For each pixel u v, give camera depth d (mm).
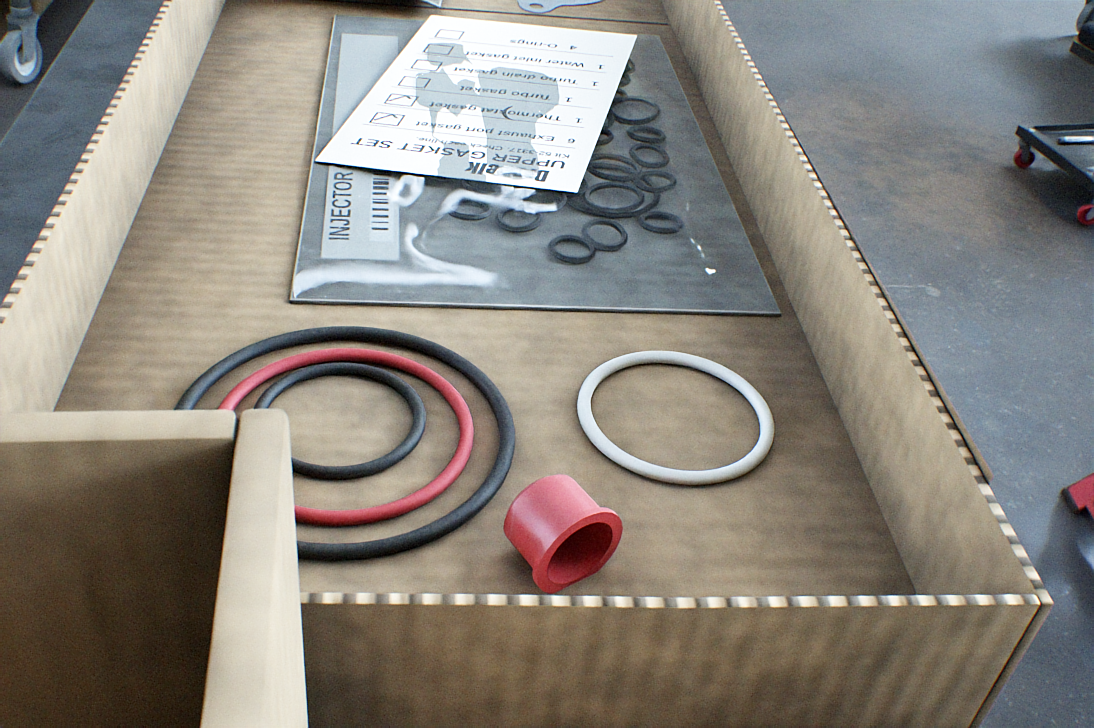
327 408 384
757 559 349
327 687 274
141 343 402
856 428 395
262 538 160
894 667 288
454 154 522
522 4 709
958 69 3397
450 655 270
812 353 440
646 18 715
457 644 267
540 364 416
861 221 2569
